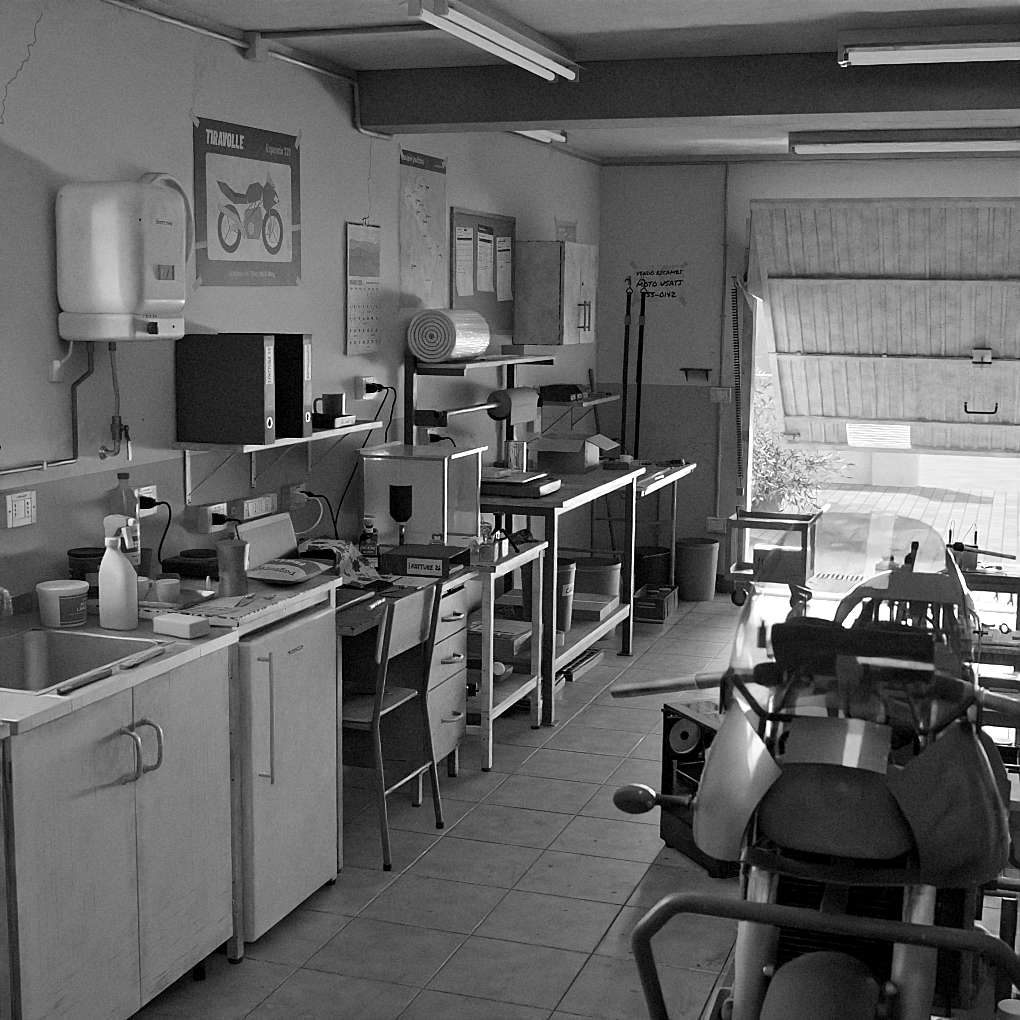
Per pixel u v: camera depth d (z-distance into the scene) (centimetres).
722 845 191.5
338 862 439.6
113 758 317.2
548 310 723.6
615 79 516.6
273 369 436.6
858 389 911.8
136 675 320.1
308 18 445.3
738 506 835.0
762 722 197.3
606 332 876.8
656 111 513.4
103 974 317.7
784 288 861.1
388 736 497.3
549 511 587.4
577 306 742.6
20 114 366.4
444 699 507.4
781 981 186.2
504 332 715.5
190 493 450.5
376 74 544.6
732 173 841.7
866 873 186.5
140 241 373.1
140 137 416.7
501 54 451.1
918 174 809.5
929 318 851.1
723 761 195.2
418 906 417.2
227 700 362.9
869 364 893.4
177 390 440.2
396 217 589.5
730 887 433.2
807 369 910.0
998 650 527.4
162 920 339.5
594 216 858.8
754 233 826.6
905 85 486.1
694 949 391.3
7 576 371.8
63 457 391.2
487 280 690.1
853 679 193.2
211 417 437.8
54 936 300.2
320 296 529.6
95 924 313.9
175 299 389.5
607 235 869.3
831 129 712.4
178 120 434.8
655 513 880.9
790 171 831.3
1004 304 829.1
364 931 400.2
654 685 218.5
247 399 433.5
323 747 415.4
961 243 803.1
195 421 439.6
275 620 389.8
